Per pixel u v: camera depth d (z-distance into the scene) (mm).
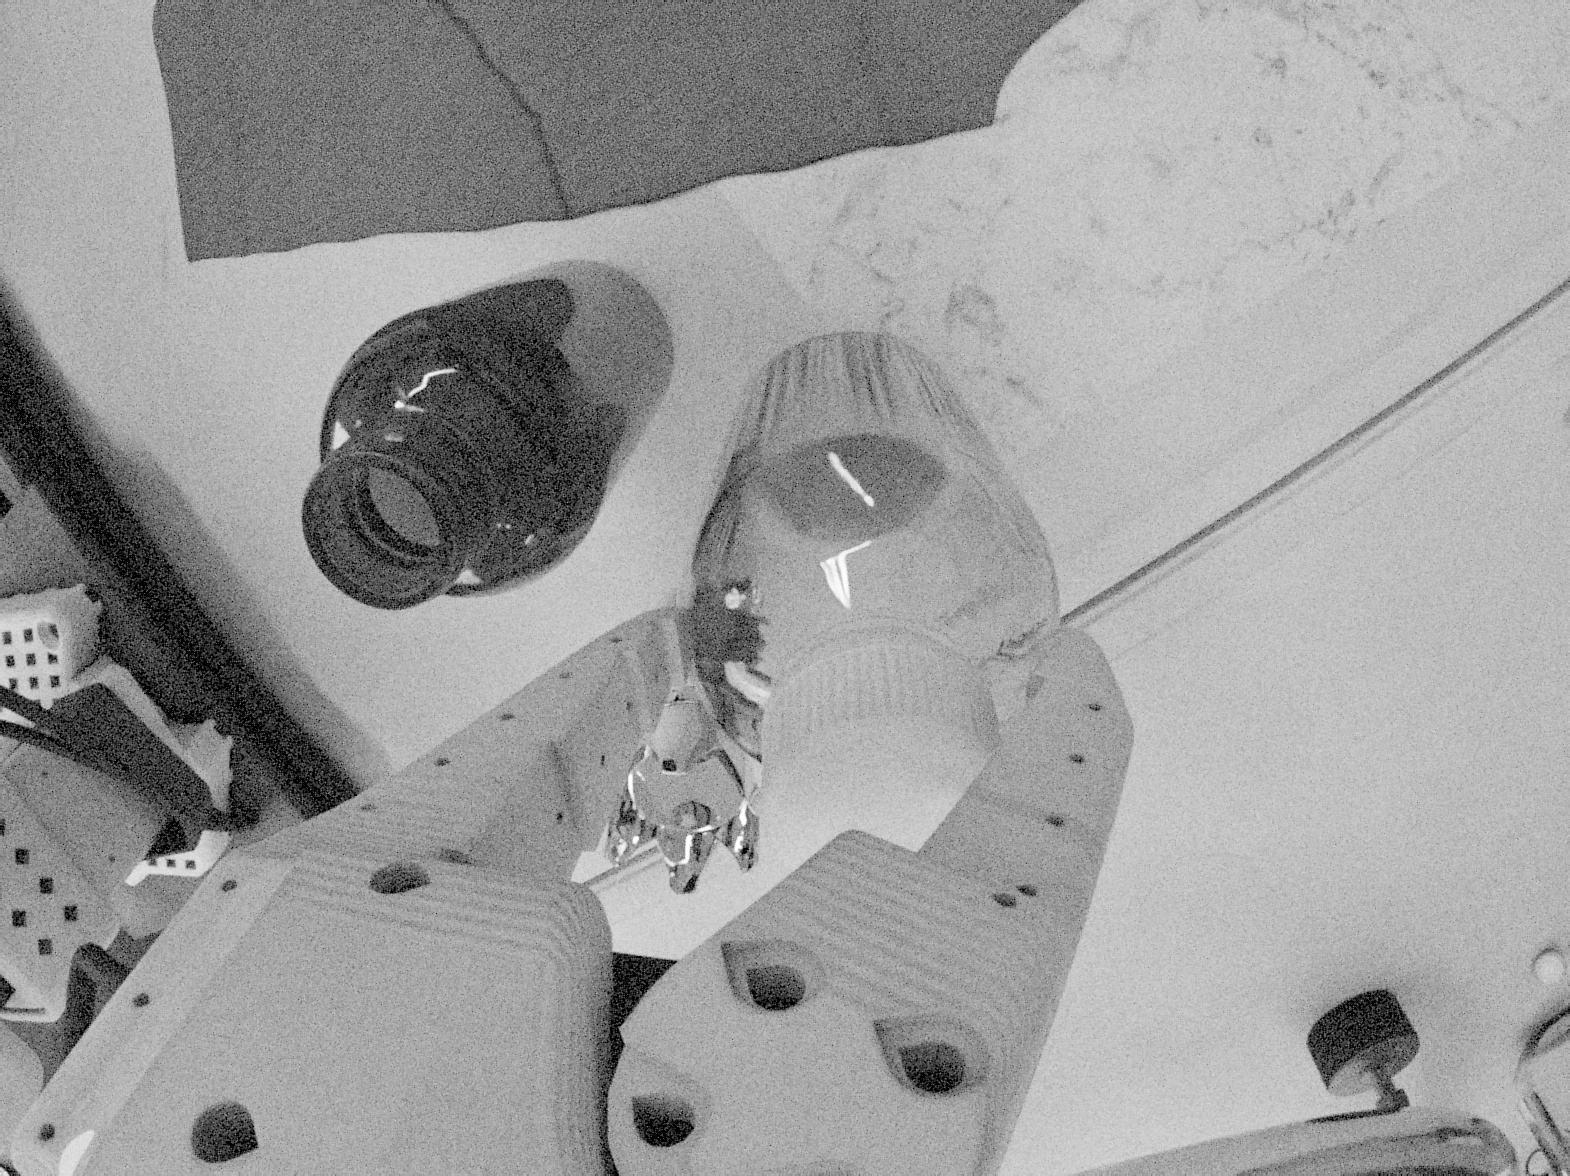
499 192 179
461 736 88
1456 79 148
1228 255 179
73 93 162
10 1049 115
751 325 196
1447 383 189
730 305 194
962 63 161
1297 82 156
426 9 154
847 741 87
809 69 164
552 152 175
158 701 211
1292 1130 259
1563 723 245
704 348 199
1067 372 196
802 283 190
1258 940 301
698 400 206
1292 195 170
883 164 175
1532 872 287
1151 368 194
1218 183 171
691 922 297
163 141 171
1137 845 273
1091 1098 360
